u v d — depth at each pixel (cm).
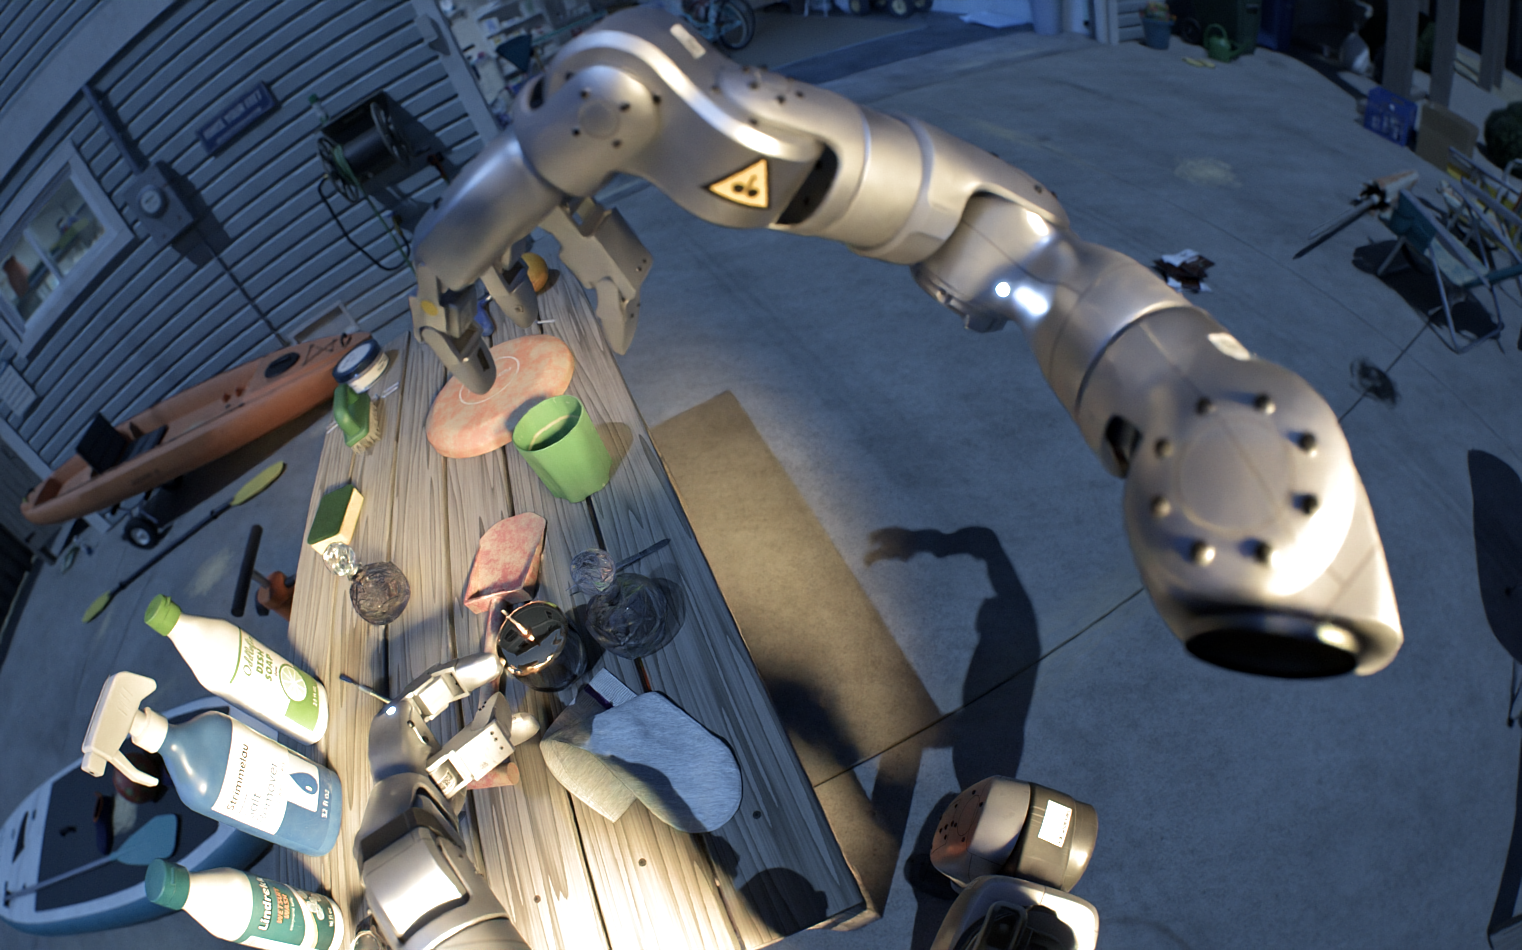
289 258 302.1
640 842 42.3
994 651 119.6
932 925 90.0
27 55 144.1
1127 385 16.7
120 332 276.7
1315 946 55.4
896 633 130.0
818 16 657.3
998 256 24.0
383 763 33.8
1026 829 40.6
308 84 245.3
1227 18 283.8
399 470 85.4
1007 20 443.5
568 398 66.4
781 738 44.6
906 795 107.4
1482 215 88.1
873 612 135.1
